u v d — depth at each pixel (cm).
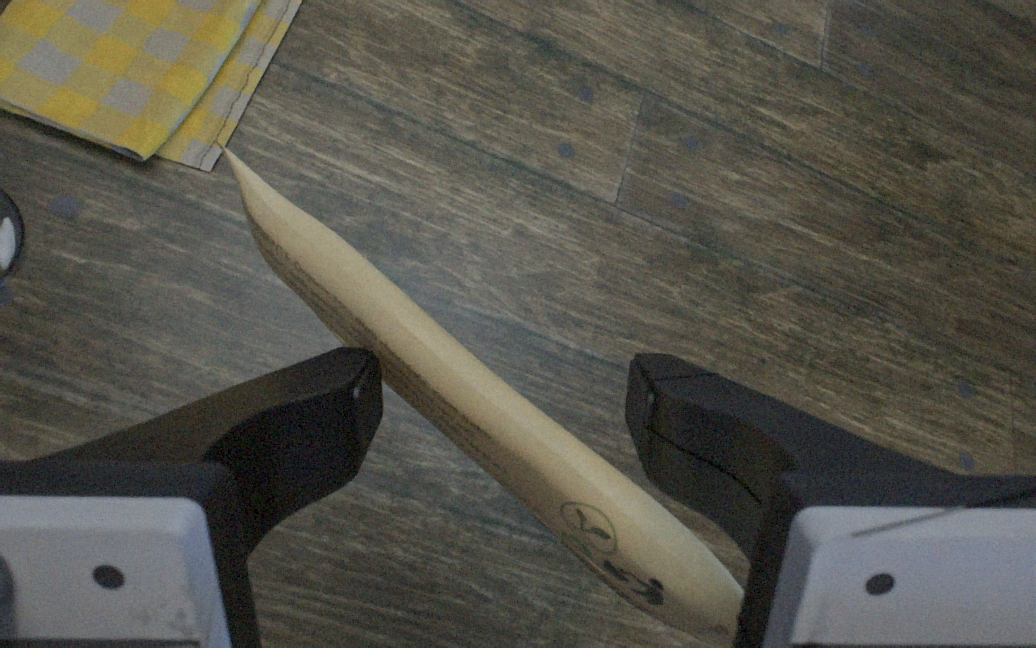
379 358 12.0
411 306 11.3
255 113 28.2
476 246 29.1
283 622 21.8
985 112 44.8
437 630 23.0
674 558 9.8
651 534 9.9
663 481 10.8
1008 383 36.0
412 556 23.7
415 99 31.0
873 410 32.5
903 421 32.8
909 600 5.2
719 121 36.7
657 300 31.0
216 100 27.7
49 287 23.3
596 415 27.9
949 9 48.2
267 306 25.4
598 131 33.7
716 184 34.8
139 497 5.2
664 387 10.5
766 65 39.6
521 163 31.5
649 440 11.0
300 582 22.3
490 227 29.7
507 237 29.8
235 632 5.9
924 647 5.4
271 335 25.0
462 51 32.9
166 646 5.1
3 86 24.2
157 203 25.6
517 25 34.7
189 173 26.4
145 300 24.1
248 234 26.2
